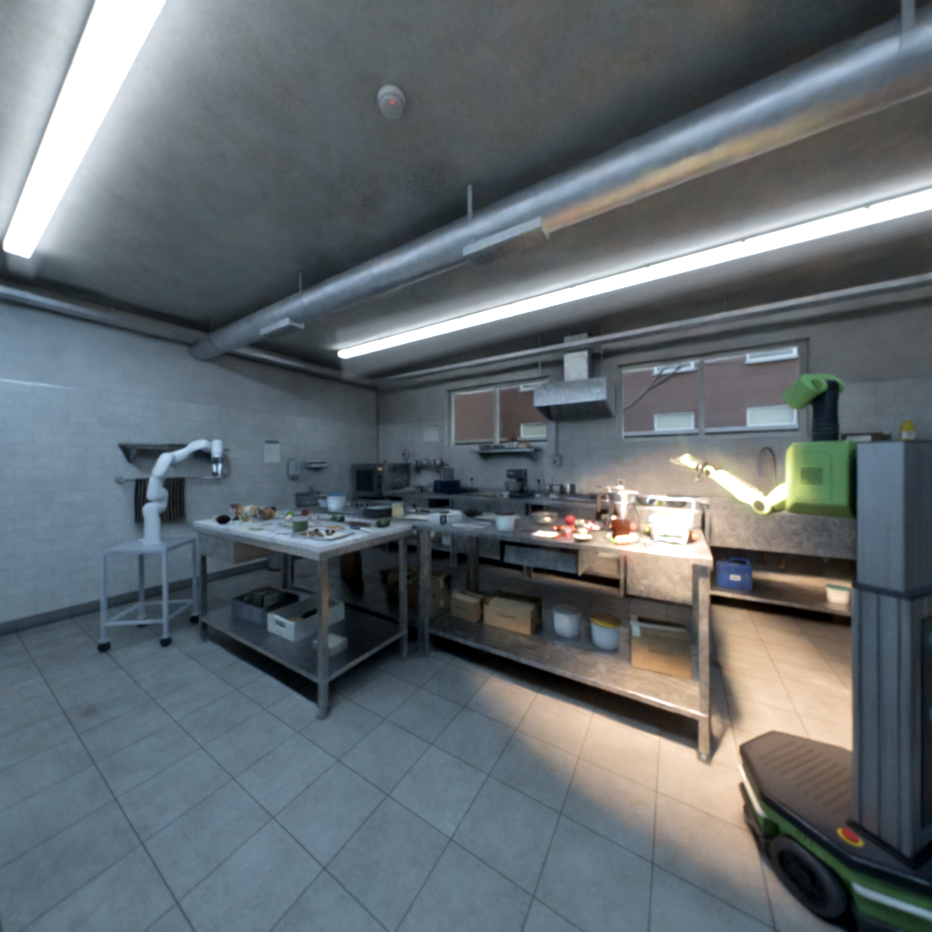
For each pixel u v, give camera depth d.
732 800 1.359
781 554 3.244
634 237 2.298
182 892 1.077
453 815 1.307
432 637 2.649
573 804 1.347
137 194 1.908
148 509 2.639
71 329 3.042
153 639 2.644
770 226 2.199
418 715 1.828
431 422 5.511
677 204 2.006
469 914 1.020
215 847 1.203
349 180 1.822
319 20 1.165
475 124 1.526
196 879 1.110
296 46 1.237
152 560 3.504
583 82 1.360
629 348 3.979
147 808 1.341
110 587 3.243
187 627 2.837
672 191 1.910
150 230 2.201
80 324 3.088
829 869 1.000
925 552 0.978
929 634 0.950
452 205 2.003
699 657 1.551
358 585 3.219
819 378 1.180
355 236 2.271
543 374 4.527
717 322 3.256
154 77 1.333
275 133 1.561
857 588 1.006
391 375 5.839
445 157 1.689
